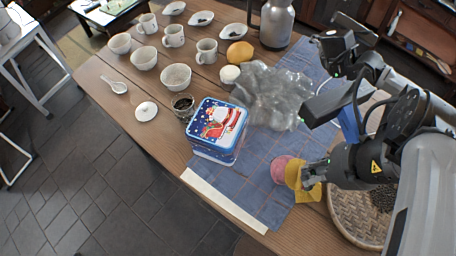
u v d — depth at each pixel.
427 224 0.095
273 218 0.499
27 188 1.294
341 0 1.566
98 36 2.125
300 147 0.587
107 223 1.196
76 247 1.111
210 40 0.732
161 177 1.342
